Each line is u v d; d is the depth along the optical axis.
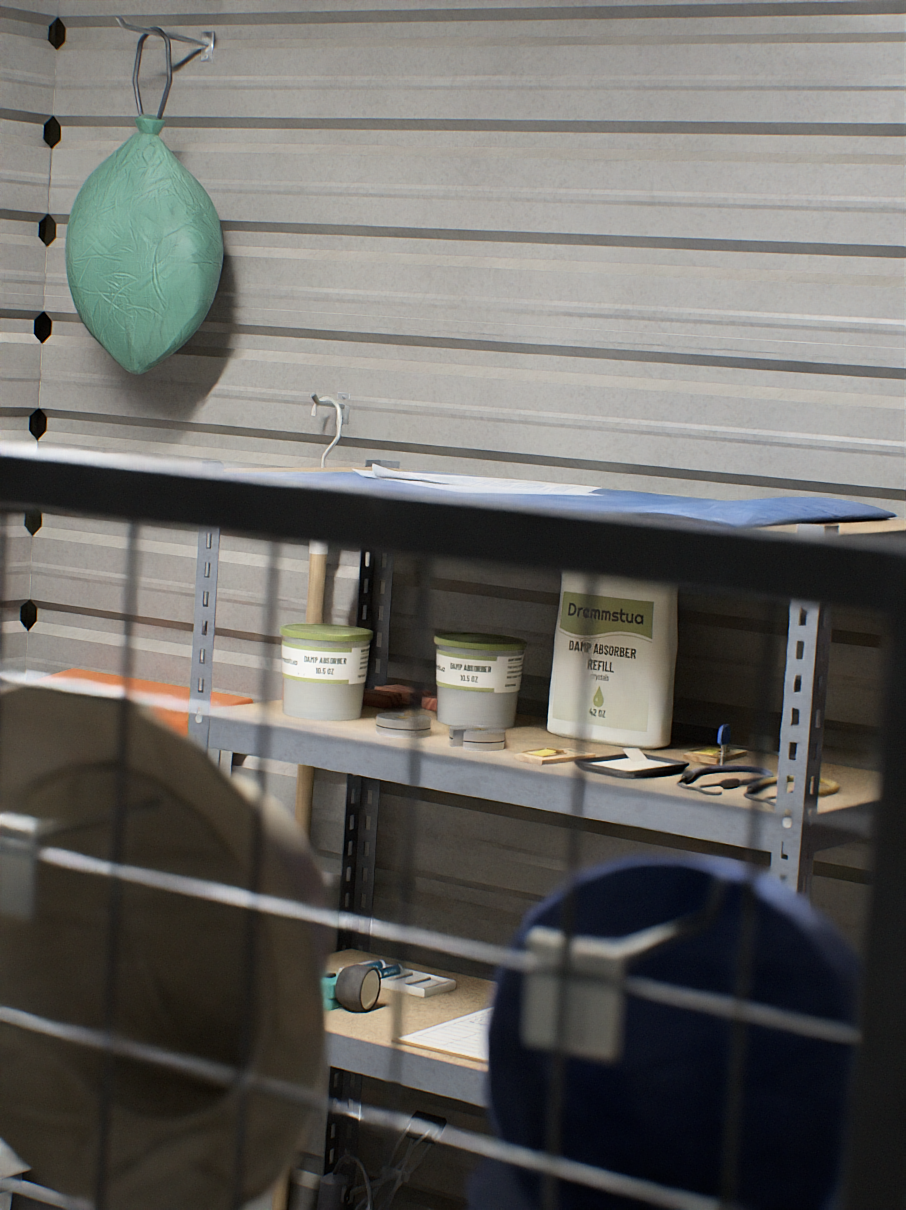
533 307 3.682
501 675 3.521
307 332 3.922
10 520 4.233
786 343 3.462
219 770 1.167
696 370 3.564
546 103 3.657
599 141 3.633
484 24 3.732
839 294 3.416
